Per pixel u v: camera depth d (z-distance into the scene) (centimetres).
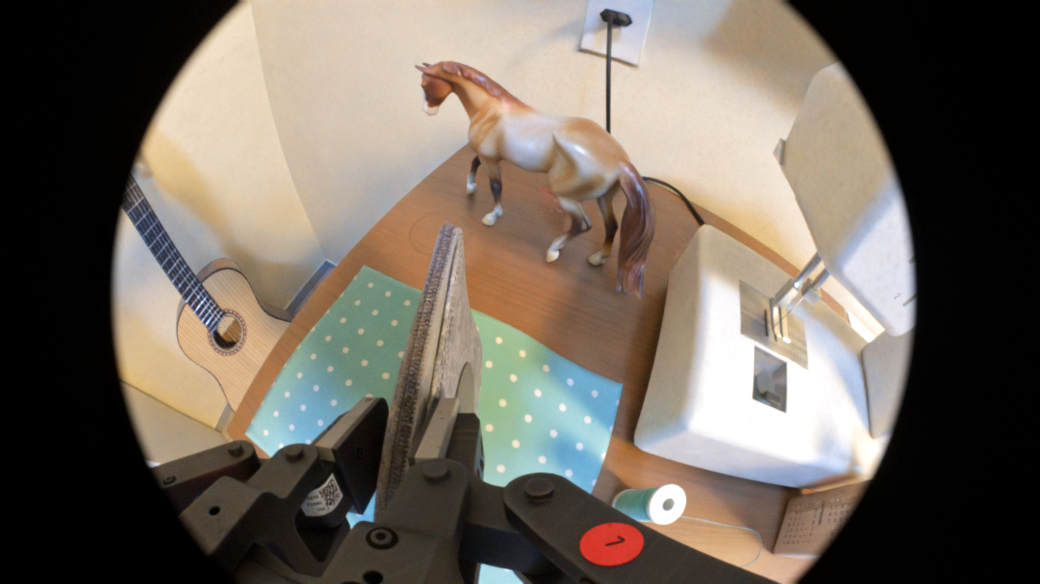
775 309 15.4
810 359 14.7
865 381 13.4
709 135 30.0
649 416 17.4
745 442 12.1
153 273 36.2
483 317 24.3
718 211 37.3
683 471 18.1
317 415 18.4
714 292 17.2
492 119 20.6
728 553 13.2
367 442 7.4
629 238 20.6
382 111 48.3
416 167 56.8
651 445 16.5
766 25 13.9
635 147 37.0
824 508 9.9
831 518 8.6
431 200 31.7
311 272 108.3
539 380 21.8
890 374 10.1
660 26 21.9
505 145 21.5
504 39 31.3
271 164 68.6
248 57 37.6
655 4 19.7
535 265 27.7
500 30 30.3
